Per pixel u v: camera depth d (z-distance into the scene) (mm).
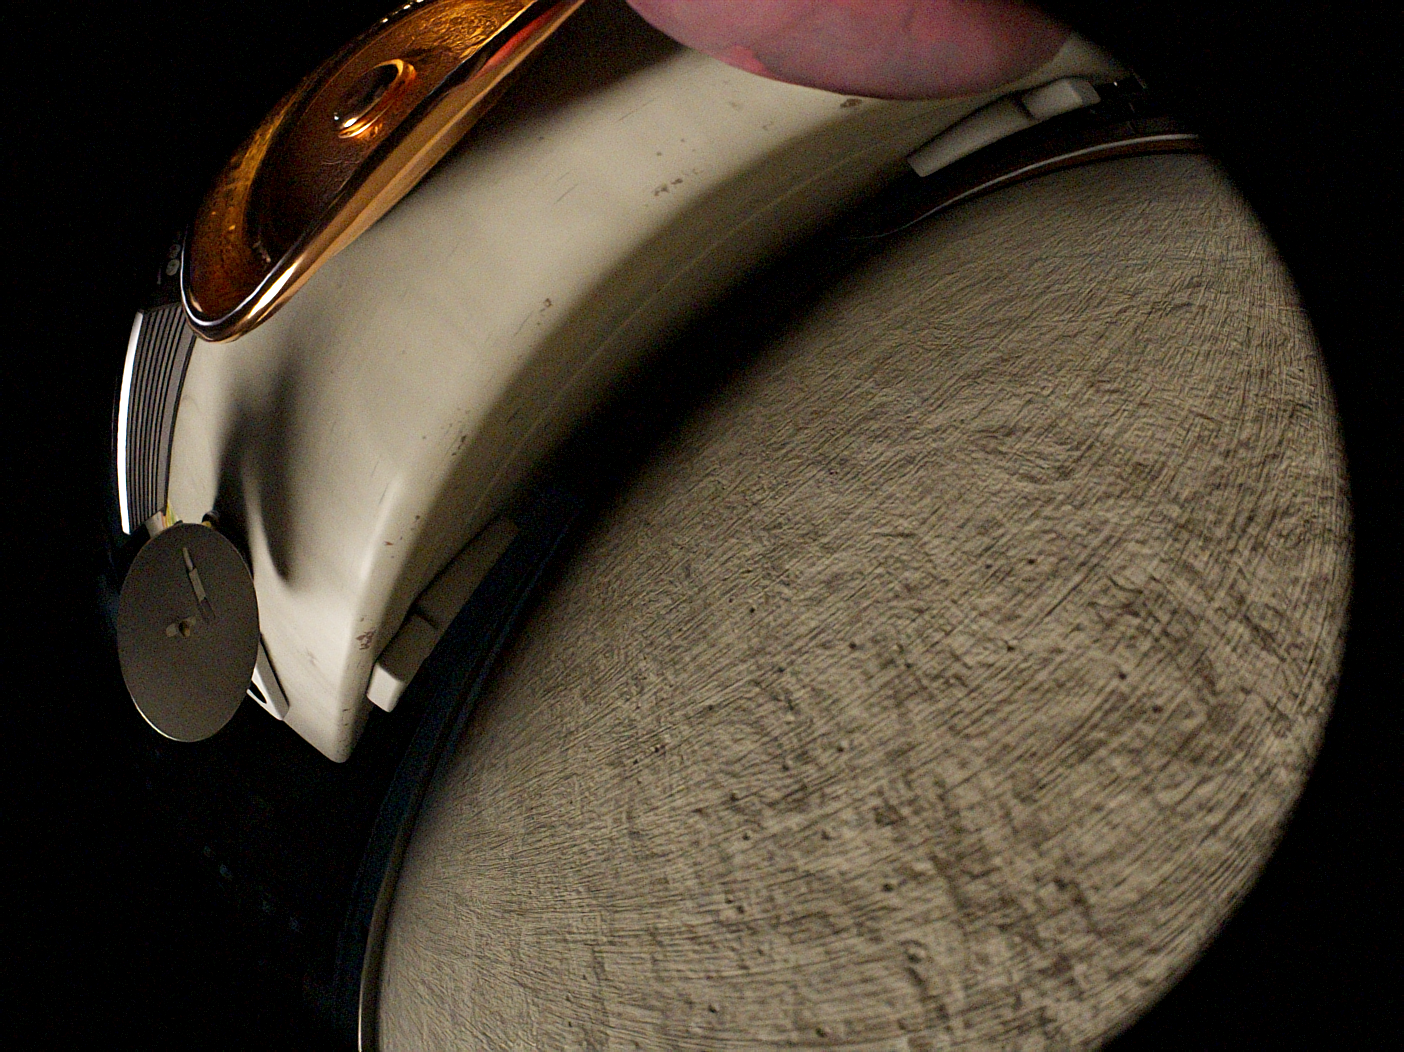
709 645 109
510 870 93
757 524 139
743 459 204
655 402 885
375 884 242
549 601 375
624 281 101
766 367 372
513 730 194
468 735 283
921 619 63
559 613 298
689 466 293
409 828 231
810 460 142
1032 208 159
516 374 96
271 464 75
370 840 503
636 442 927
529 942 60
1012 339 89
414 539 114
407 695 1282
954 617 58
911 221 580
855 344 205
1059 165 178
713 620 117
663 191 69
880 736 54
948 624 58
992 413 80
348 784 935
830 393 176
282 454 75
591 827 86
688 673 107
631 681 129
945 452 86
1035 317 85
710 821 64
